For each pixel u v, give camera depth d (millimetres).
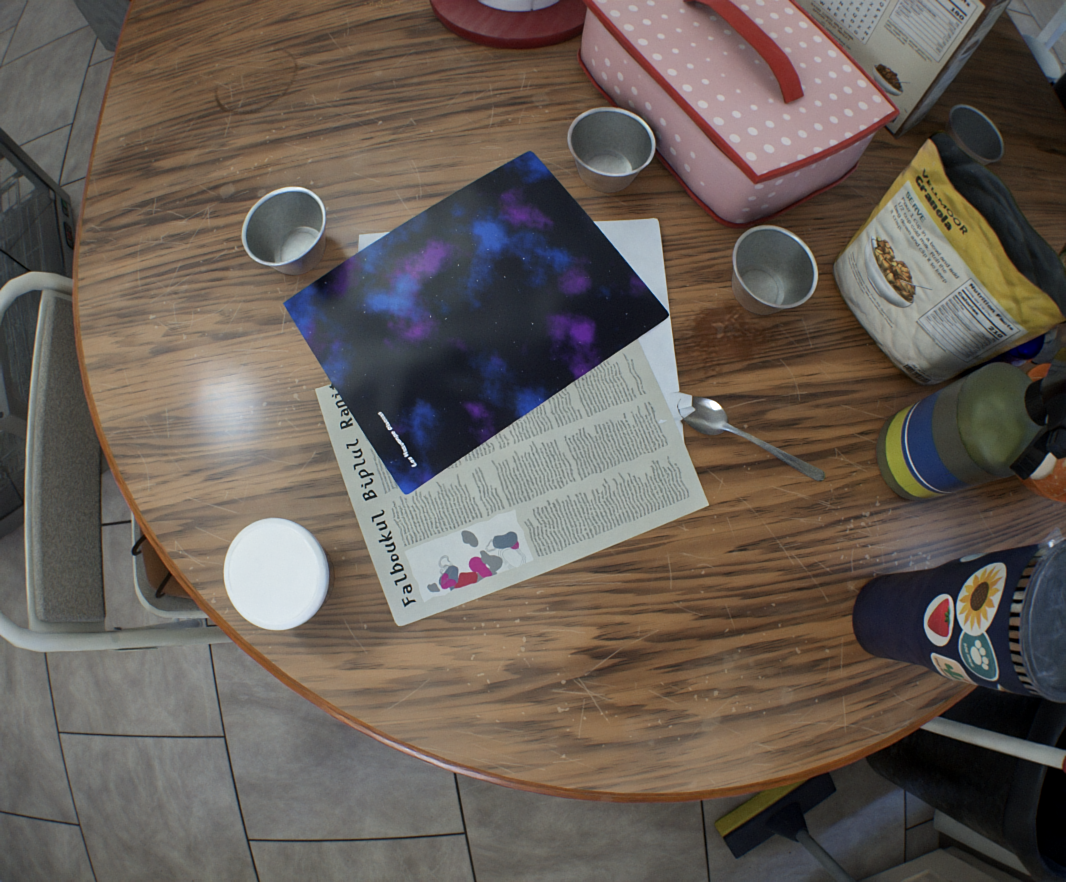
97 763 1239
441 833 1238
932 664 436
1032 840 634
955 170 440
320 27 697
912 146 676
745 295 598
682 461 603
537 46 684
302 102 674
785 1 585
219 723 1269
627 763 557
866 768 1260
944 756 920
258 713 1276
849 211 655
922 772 987
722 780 554
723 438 609
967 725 810
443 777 1260
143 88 685
